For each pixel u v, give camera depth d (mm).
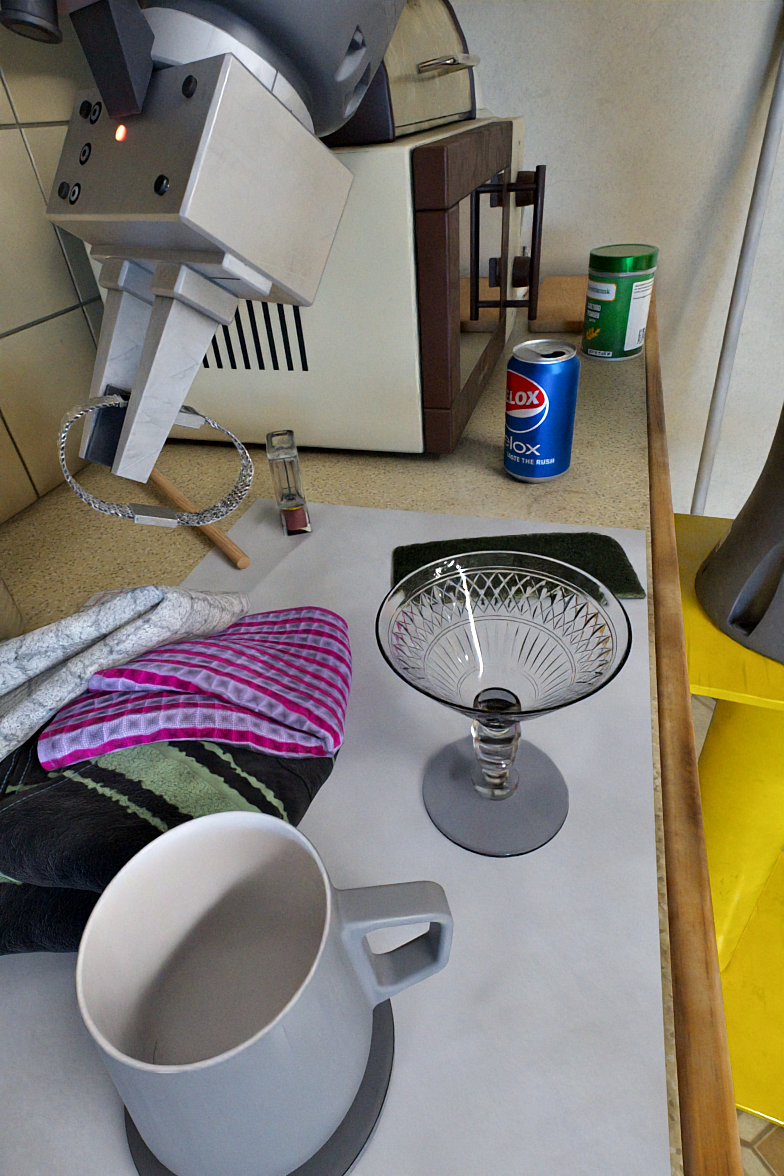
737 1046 1014
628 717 389
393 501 623
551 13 1055
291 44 227
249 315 638
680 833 328
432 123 690
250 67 225
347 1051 220
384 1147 239
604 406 770
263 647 408
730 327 1116
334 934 206
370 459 701
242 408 702
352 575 527
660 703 398
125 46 215
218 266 224
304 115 245
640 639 442
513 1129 241
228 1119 191
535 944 290
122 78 222
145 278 265
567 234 1219
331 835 340
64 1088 262
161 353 244
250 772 332
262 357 660
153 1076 177
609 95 1091
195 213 207
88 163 249
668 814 337
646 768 359
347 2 226
